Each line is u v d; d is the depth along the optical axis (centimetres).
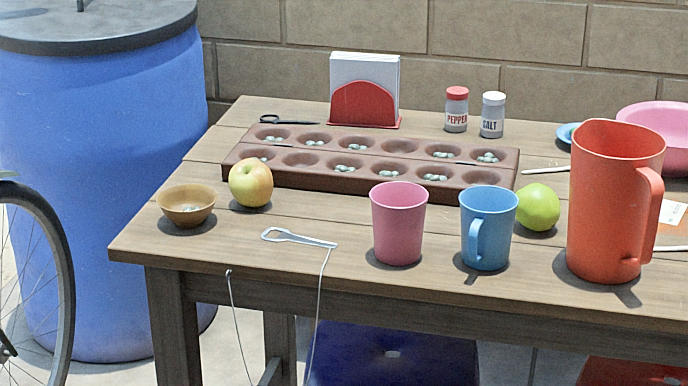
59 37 210.2
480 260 140.4
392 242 140.5
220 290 150.6
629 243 134.9
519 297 135.4
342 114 184.8
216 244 148.1
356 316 146.9
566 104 243.8
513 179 159.9
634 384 167.5
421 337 179.6
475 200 143.5
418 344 177.7
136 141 222.2
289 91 259.4
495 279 139.4
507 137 180.9
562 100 243.6
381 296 144.4
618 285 137.9
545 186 149.6
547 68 241.3
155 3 230.8
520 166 170.4
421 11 242.0
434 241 148.6
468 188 142.4
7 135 224.7
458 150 169.2
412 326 145.4
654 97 238.1
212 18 255.6
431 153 170.0
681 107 174.2
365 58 181.1
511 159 164.9
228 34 256.5
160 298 151.8
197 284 151.1
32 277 240.6
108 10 225.7
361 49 250.3
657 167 130.9
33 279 240.6
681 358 137.4
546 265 142.6
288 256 145.0
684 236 149.6
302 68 255.7
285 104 194.7
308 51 253.3
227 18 254.6
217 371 243.1
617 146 140.2
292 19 250.5
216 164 171.7
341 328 181.9
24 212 232.0
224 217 155.3
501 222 137.4
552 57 239.5
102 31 212.9
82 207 225.7
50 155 220.6
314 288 146.5
